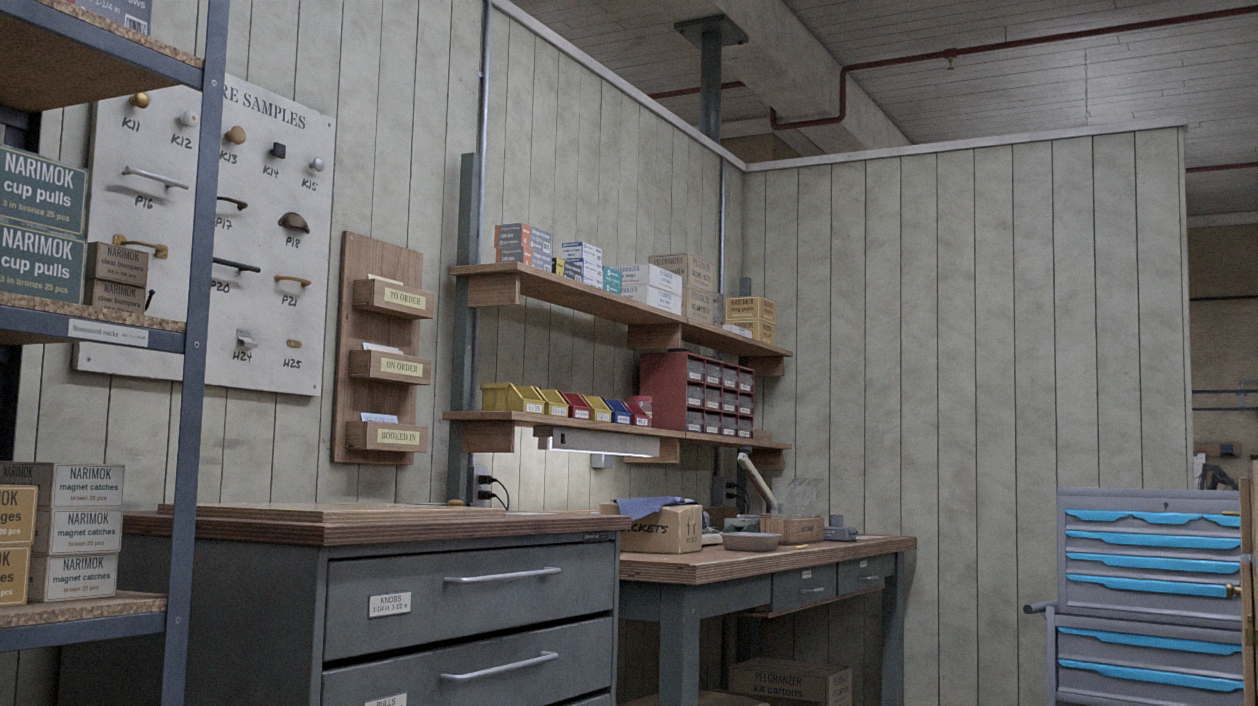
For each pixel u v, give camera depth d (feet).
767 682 13.068
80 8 4.850
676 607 8.368
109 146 6.713
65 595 4.982
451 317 9.741
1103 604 10.687
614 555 8.200
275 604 5.623
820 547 10.913
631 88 12.736
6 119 6.035
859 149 20.615
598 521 7.853
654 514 9.364
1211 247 28.761
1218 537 10.094
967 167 14.405
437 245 9.598
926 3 16.706
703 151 14.589
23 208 4.768
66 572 4.988
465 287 9.556
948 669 13.851
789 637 14.803
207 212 5.410
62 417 6.471
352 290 8.567
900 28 17.638
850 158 15.073
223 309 7.443
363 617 5.808
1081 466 13.412
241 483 7.627
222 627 5.767
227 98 7.521
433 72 9.616
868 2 16.716
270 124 7.856
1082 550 10.843
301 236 8.091
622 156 12.613
